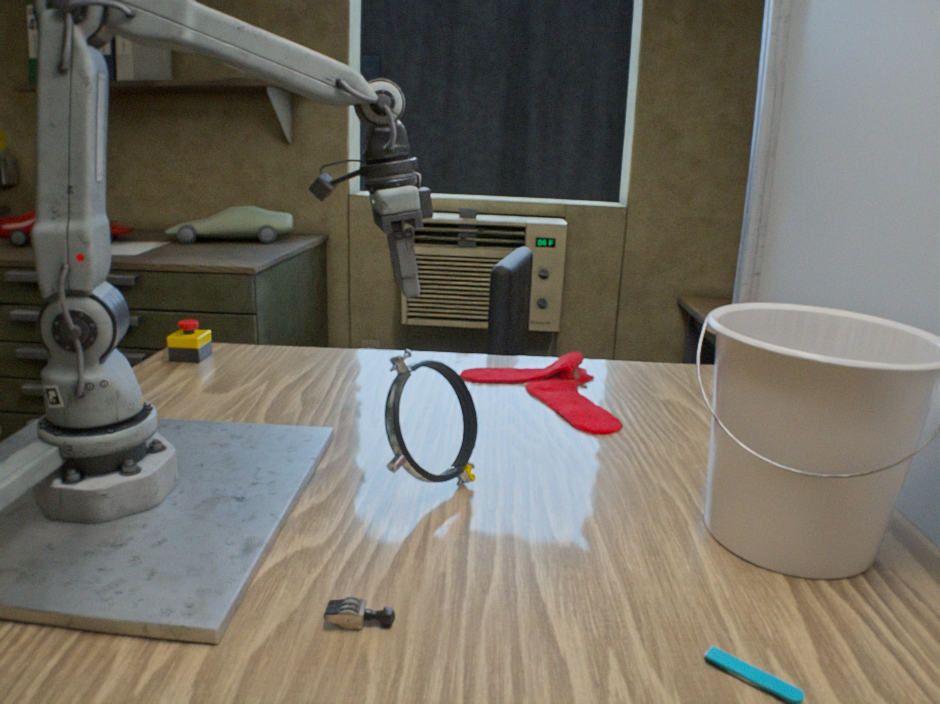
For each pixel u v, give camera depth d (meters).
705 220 2.366
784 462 0.686
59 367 0.716
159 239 2.195
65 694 0.510
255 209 2.165
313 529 0.785
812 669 0.577
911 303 0.862
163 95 2.321
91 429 0.734
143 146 2.376
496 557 0.746
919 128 0.844
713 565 0.741
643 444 1.063
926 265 0.830
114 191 2.427
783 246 1.287
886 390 0.628
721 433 0.760
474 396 1.247
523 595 0.681
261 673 0.556
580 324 2.496
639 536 0.798
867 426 0.642
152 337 1.799
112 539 0.704
